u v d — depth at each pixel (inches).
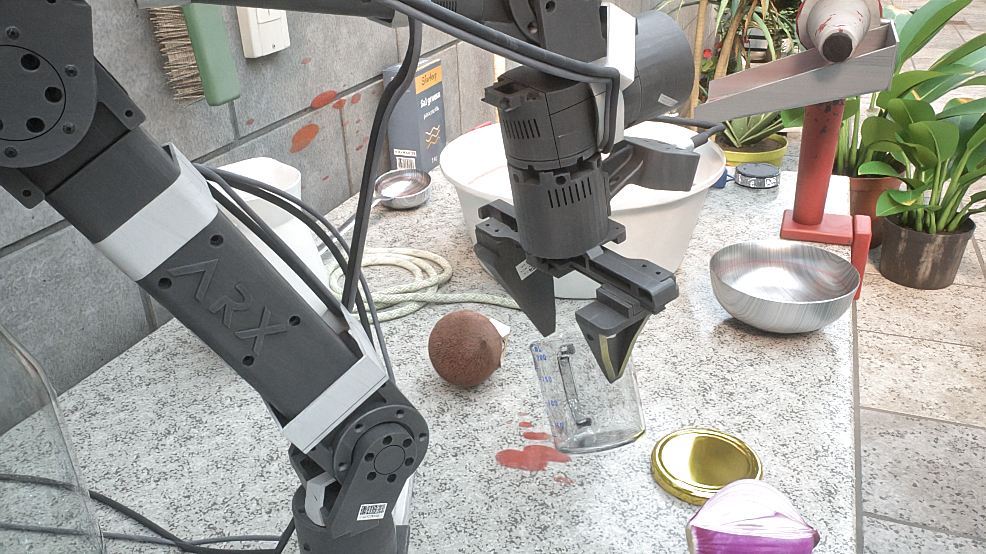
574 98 17.36
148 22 31.57
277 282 15.70
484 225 22.11
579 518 23.28
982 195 92.97
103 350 31.68
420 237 41.85
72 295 29.92
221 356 15.71
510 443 26.46
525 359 31.00
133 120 13.15
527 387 29.31
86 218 13.42
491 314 34.26
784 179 47.72
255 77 38.10
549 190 18.34
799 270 34.19
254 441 27.01
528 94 17.34
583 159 18.14
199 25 30.62
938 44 232.42
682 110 169.23
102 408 29.03
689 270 37.37
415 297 34.49
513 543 22.50
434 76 49.92
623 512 23.44
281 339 16.11
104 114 13.07
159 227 14.05
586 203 18.70
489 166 41.33
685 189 20.73
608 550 22.15
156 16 31.91
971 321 93.29
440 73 50.66
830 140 37.92
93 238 13.67
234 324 15.47
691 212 34.49
